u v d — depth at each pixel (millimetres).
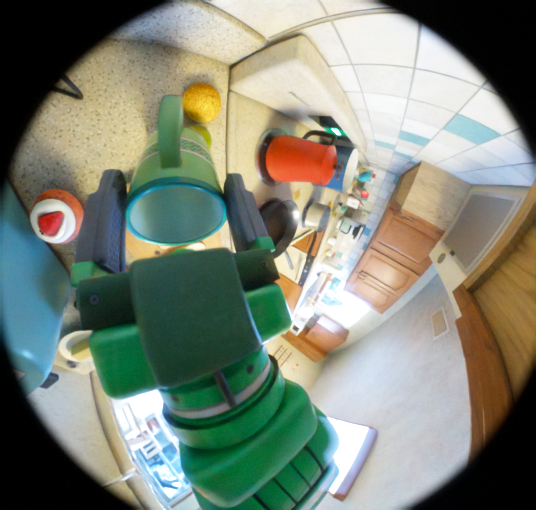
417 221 543
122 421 994
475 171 164
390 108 173
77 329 126
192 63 88
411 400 547
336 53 80
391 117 208
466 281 80
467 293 73
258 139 297
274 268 76
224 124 206
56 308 60
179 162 65
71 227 75
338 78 141
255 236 89
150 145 70
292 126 345
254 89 165
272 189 451
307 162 282
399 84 91
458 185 304
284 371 3184
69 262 103
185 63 82
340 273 2185
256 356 53
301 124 364
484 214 183
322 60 95
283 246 627
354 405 1103
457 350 449
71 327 115
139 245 195
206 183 82
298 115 284
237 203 92
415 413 432
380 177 1199
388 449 356
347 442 632
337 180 510
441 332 688
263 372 52
